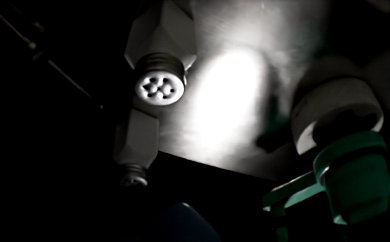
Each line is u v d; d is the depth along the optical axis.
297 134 0.361
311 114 0.334
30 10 0.230
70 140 1.922
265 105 0.371
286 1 0.247
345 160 0.296
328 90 0.327
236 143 0.440
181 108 0.368
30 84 0.312
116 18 0.255
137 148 0.332
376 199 0.253
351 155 0.291
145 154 0.335
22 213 2.185
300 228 1.303
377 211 0.251
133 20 0.259
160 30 0.204
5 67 0.284
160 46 0.204
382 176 0.265
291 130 0.420
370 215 0.255
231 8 0.254
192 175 1.951
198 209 1.722
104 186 2.542
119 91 0.337
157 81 0.198
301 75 0.328
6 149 1.999
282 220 0.408
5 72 0.290
